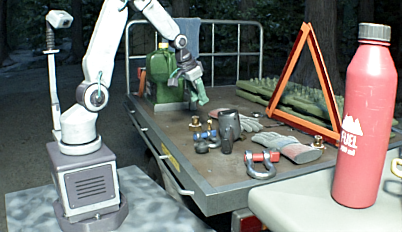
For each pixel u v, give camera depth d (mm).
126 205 872
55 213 782
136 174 1151
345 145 399
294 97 1382
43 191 970
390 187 455
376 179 388
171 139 1072
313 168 845
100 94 781
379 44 354
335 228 362
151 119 1302
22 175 2035
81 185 729
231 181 778
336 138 972
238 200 749
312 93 1413
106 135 2985
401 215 373
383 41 353
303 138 1093
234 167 859
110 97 4706
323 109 1160
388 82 350
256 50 7317
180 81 1449
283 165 871
